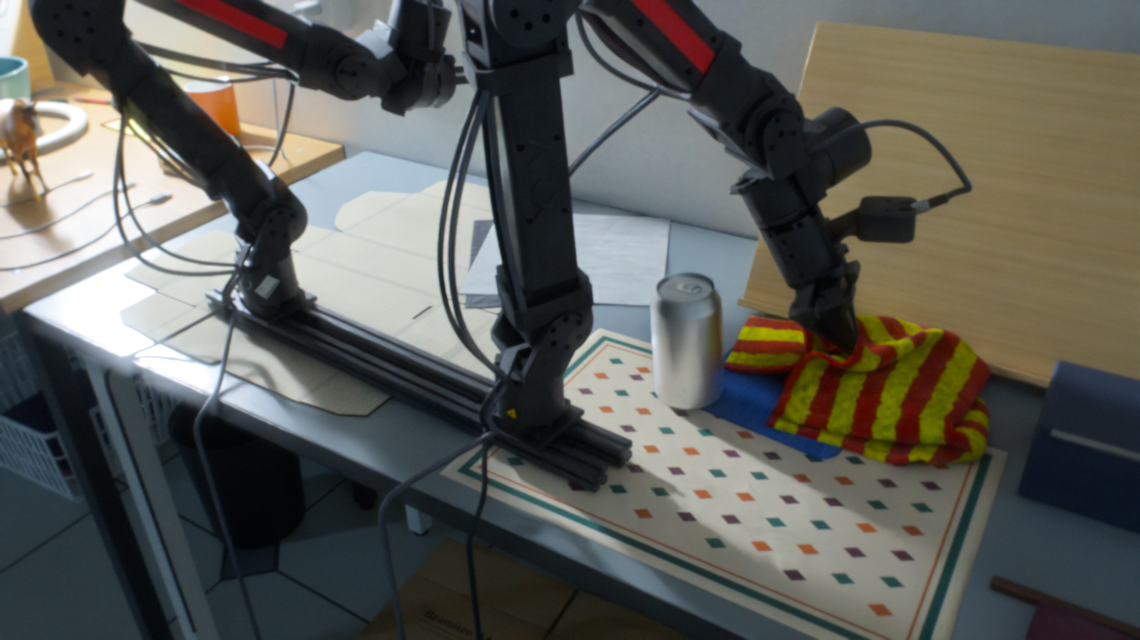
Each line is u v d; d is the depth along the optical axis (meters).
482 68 0.646
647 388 0.889
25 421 2.092
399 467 0.798
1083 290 0.848
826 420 0.814
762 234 0.813
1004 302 0.880
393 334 0.985
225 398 0.895
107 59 0.778
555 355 0.740
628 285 1.066
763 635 0.631
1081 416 0.713
